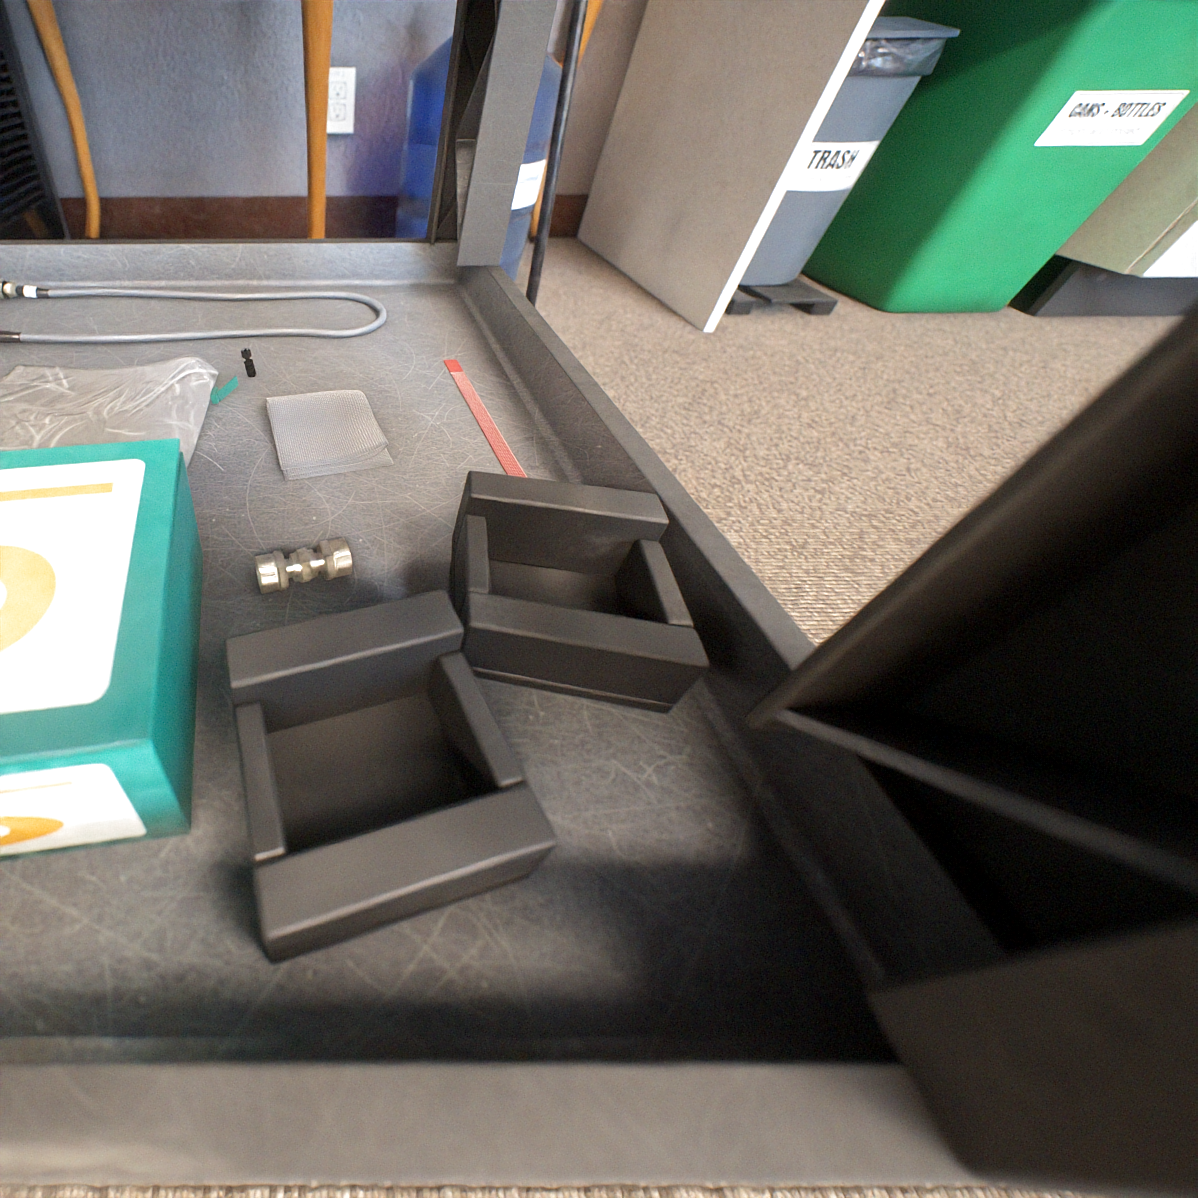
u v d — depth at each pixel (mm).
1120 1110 85
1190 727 108
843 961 162
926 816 153
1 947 166
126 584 179
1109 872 119
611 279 1115
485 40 476
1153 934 81
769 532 548
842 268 1041
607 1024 152
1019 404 733
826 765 176
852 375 798
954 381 782
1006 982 99
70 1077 115
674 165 986
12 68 1067
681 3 966
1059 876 127
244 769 170
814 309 959
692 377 796
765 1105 112
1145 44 713
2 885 178
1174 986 79
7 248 583
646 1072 115
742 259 838
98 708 148
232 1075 115
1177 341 87
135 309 554
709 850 185
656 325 938
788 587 494
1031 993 95
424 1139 108
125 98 1166
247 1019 154
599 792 199
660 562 235
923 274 921
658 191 1032
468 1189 237
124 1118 111
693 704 225
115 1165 106
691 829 190
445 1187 238
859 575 504
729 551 231
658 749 211
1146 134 781
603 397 329
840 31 677
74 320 534
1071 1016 90
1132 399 92
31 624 168
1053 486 104
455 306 556
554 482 260
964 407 728
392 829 157
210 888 177
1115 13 693
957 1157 106
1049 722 129
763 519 563
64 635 165
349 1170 106
